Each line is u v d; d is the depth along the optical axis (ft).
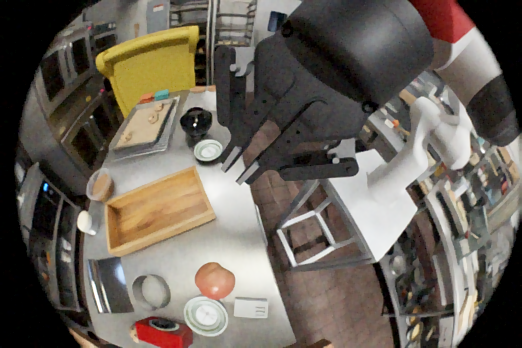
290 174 0.368
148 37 1.830
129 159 1.309
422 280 2.496
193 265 0.911
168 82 3.157
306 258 3.735
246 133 0.341
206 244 1.031
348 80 0.200
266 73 0.248
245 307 0.751
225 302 0.796
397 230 1.316
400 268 2.915
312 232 4.241
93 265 0.507
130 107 2.932
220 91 0.296
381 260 3.100
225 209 1.239
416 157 1.004
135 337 0.318
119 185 1.101
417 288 2.423
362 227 1.287
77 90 1.371
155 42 1.884
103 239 0.747
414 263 3.019
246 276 0.946
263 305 0.778
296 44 0.197
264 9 4.724
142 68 2.374
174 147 1.538
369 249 1.168
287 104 0.273
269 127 6.936
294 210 2.608
